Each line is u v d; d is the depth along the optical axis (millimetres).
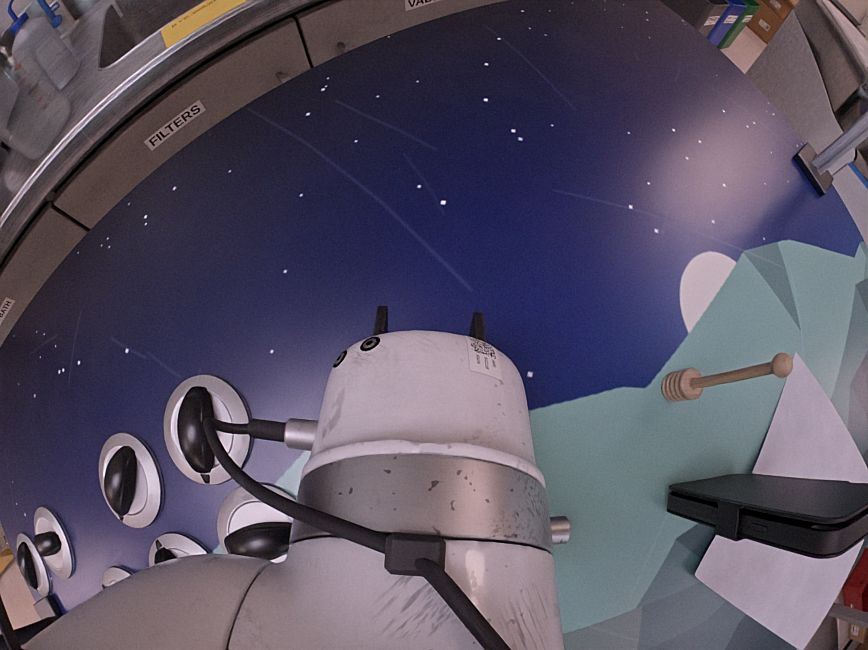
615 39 314
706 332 246
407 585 66
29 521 195
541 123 280
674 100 296
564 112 283
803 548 91
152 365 235
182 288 247
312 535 81
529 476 96
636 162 275
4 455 207
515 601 69
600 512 220
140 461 213
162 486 215
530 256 254
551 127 279
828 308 254
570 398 235
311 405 232
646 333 245
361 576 69
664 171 274
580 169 271
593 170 271
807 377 239
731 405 235
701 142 285
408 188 264
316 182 265
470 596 66
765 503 131
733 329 247
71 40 311
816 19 321
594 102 288
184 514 213
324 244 254
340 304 246
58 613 169
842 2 765
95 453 218
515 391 130
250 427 125
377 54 296
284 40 367
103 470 209
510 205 262
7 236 242
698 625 197
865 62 209
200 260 252
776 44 543
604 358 241
